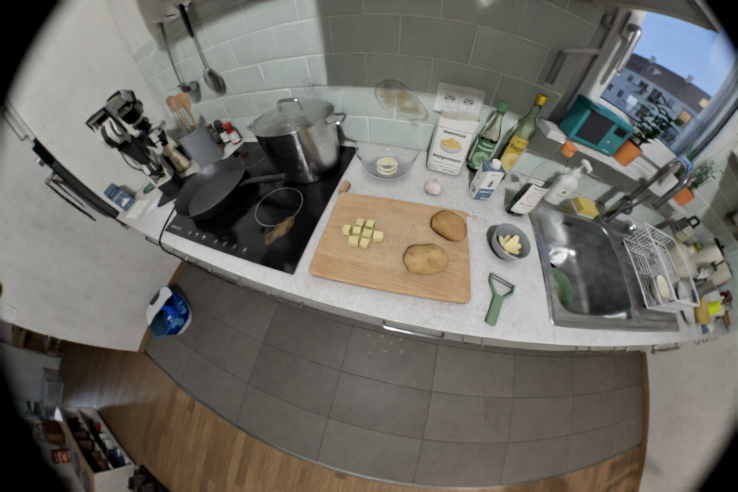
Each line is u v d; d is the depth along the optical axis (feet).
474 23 0.908
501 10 0.762
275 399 2.863
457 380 3.157
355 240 1.259
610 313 1.293
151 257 3.197
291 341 3.487
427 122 1.769
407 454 2.445
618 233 1.531
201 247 1.339
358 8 0.962
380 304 1.161
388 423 2.759
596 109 0.859
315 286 1.211
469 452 2.398
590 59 0.777
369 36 1.156
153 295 3.278
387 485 2.114
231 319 3.614
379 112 1.786
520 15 0.740
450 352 3.449
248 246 1.334
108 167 1.280
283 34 1.159
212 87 1.551
